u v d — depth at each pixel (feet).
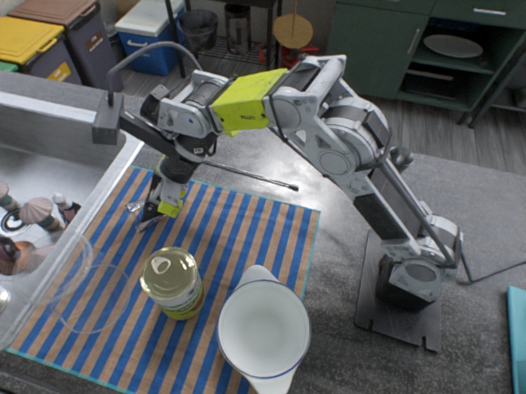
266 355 1.531
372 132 1.071
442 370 1.526
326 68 1.065
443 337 1.609
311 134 1.093
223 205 2.049
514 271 1.806
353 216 2.010
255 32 8.216
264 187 2.135
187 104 1.372
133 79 7.569
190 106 1.350
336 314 1.674
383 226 1.296
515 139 6.489
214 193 2.101
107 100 1.561
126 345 1.583
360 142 1.057
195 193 2.101
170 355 1.559
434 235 1.147
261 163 2.252
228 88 1.341
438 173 2.206
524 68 6.076
